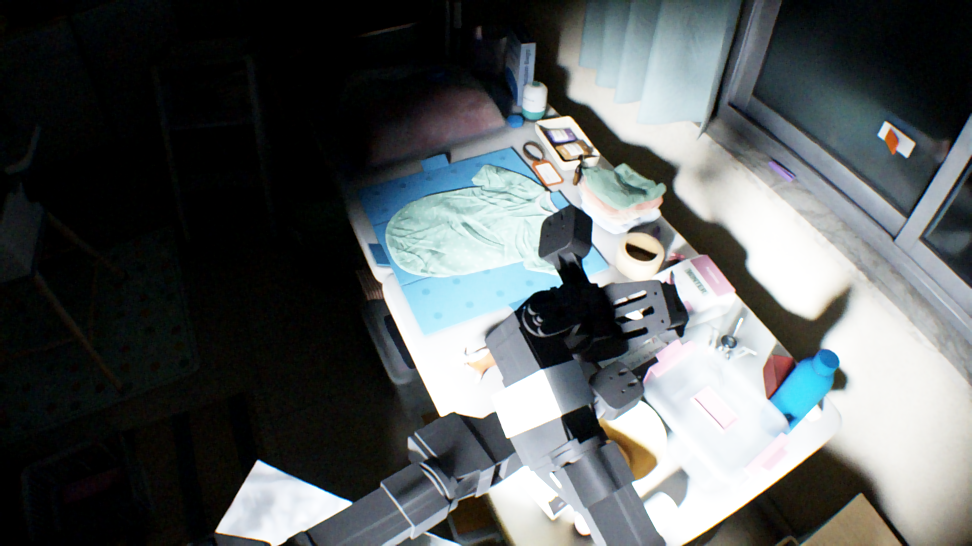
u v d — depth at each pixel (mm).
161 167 2692
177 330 1991
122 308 2053
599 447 389
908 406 988
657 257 1197
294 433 1729
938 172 878
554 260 516
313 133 1597
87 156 2748
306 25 2892
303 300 2112
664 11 1097
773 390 974
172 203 2497
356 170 1435
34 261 1505
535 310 433
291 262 2246
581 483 378
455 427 457
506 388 431
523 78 1624
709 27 1142
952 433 888
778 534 1479
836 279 1109
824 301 1157
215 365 1895
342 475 1637
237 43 2018
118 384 1761
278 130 2901
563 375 412
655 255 1229
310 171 2130
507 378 431
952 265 903
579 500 373
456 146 1544
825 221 1117
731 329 1120
